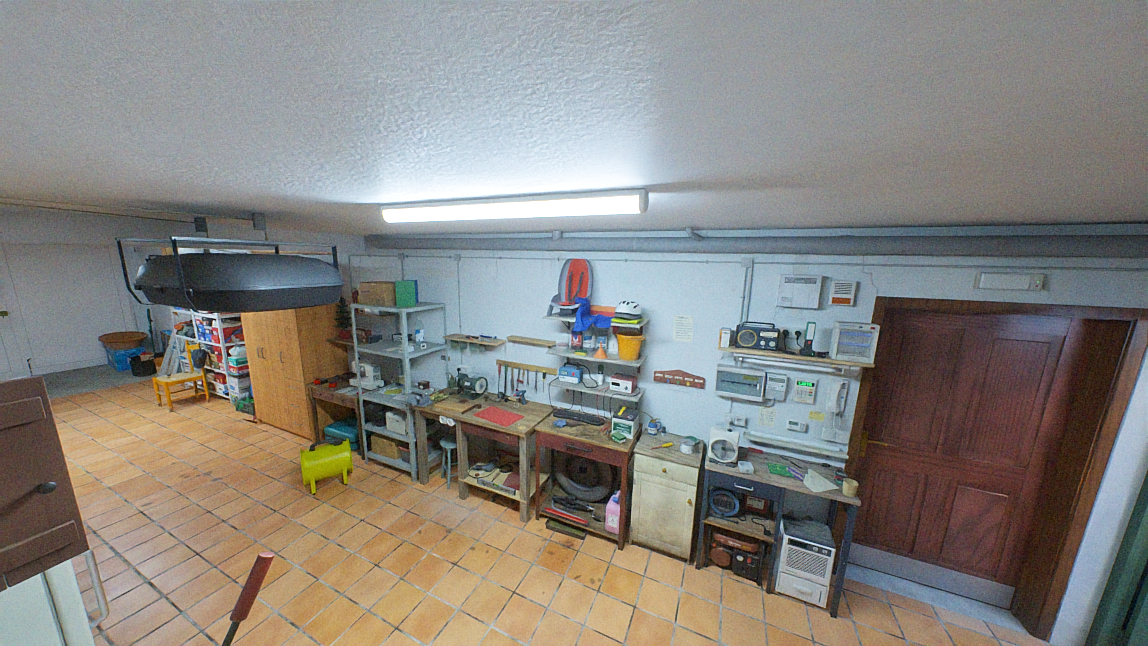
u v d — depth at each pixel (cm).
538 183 114.2
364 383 404.3
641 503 275.6
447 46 41.3
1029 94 49.4
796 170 91.5
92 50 43.6
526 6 34.5
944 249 200.7
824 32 37.4
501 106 57.2
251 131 71.2
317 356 428.8
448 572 259.1
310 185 125.0
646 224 234.2
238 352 517.8
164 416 496.4
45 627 116.0
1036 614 220.1
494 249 331.3
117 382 615.8
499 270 344.8
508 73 47.0
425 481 357.7
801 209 156.1
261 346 444.6
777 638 217.8
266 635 213.7
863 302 230.6
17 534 67.3
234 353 517.4
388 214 166.3
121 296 675.5
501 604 235.8
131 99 57.4
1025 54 40.4
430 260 379.7
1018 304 200.5
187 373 540.4
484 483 325.3
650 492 270.8
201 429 461.9
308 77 49.2
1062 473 213.2
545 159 86.6
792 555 237.4
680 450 268.7
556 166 92.9
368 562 266.1
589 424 303.1
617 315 266.4
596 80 48.3
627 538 294.1
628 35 38.6
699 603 239.2
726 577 259.5
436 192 133.9
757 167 89.5
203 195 150.7
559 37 39.2
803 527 241.4
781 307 250.4
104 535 286.6
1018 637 221.2
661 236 276.6
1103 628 202.4
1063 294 193.6
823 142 70.4
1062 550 209.5
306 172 105.4
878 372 245.9
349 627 219.4
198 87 52.8
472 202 145.9
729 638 217.2
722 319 267.9
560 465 327.2
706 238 252.4
